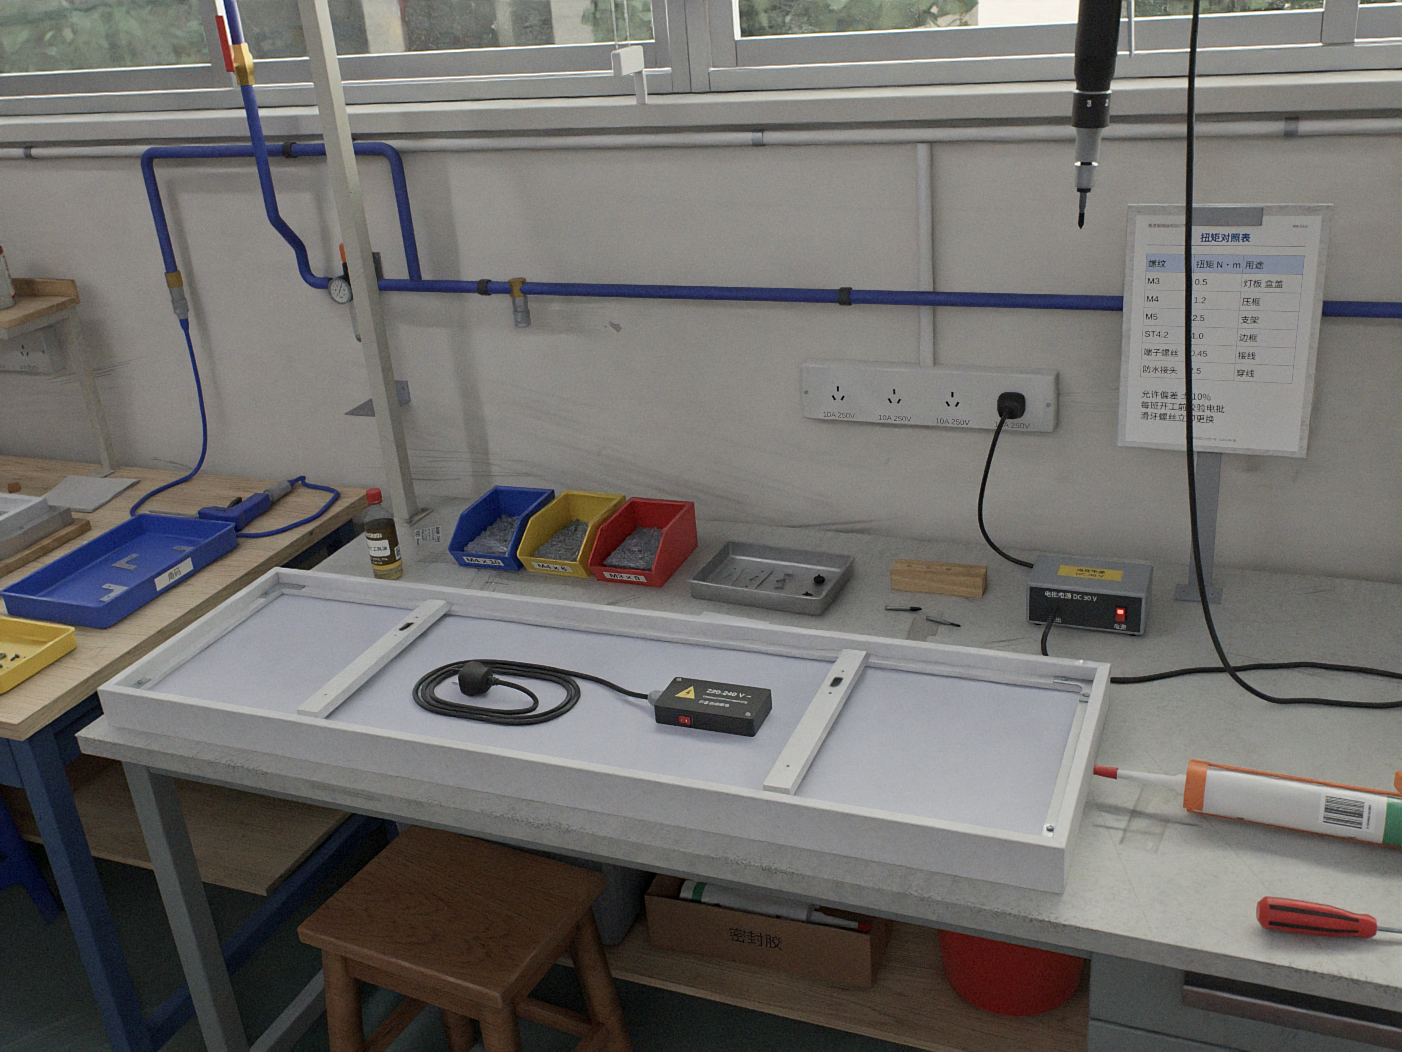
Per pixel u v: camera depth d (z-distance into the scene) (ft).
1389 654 5.518
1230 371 5.697
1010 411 6.308
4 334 7.911
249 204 7.775
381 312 7.169
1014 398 6.349
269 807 8.606
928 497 6.920
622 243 6.990
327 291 7.816
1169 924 4.204
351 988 6.338
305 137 7.452
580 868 6.416
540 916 6.128
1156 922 4.217
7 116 8.614
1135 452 6.424
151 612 6.784
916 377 6.557
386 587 6.448
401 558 6.932
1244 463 6.254
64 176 8.207
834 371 6.705
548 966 6.204
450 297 7.517
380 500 6.793
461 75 7.371
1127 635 5.821
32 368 8.802
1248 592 6.081
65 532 7.679
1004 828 4.556
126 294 8.402
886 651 5.577
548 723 5.381
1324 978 3.982
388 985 6.168
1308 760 4.913
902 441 6.849
